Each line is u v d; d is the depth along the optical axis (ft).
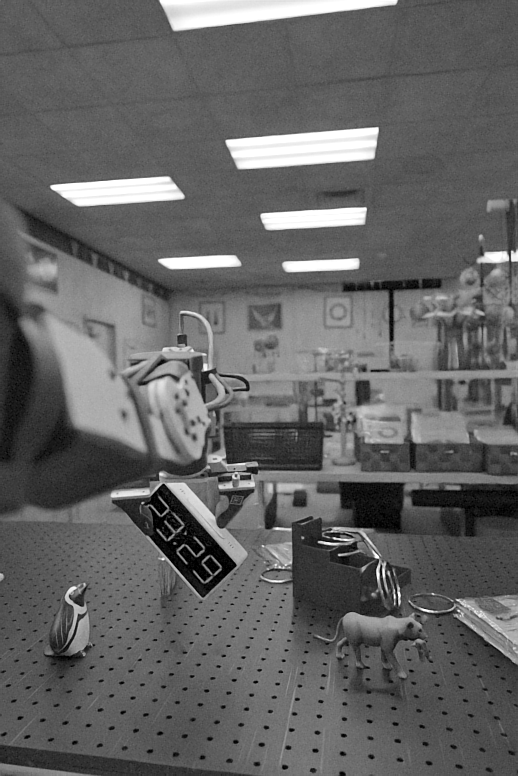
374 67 10.401
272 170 15.327
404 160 14.764
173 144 13.581
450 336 7.057
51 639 2.137
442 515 7.914
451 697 1.855
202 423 1.310
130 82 10.775
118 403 0.851
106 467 0.809
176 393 1.130
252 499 9.819
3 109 11.753
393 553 3.421
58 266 20.740
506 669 2.029
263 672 2.033
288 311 33.173
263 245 23.620
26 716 1.782
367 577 2.547
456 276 31.297
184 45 9.633
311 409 15.095
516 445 5.187
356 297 32.535
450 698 1.849
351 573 2.520
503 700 1.833
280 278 31.082
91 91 11.085
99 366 0.831
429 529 7.659
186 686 1.946
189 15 8.874
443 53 9.967
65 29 9.155
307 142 13.617
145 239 22.356
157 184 16.317
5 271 0.464
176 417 1.082
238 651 2.195
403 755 1.570
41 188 16.455
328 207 18.687
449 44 9.702
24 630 2.412
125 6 8.618
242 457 6.234
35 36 9.323
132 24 9.050
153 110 11.887
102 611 2.604
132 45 9.606
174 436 1.057
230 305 33.724
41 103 11.523
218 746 1.621
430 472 5.436
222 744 1.629
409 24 9.148
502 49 9.860
